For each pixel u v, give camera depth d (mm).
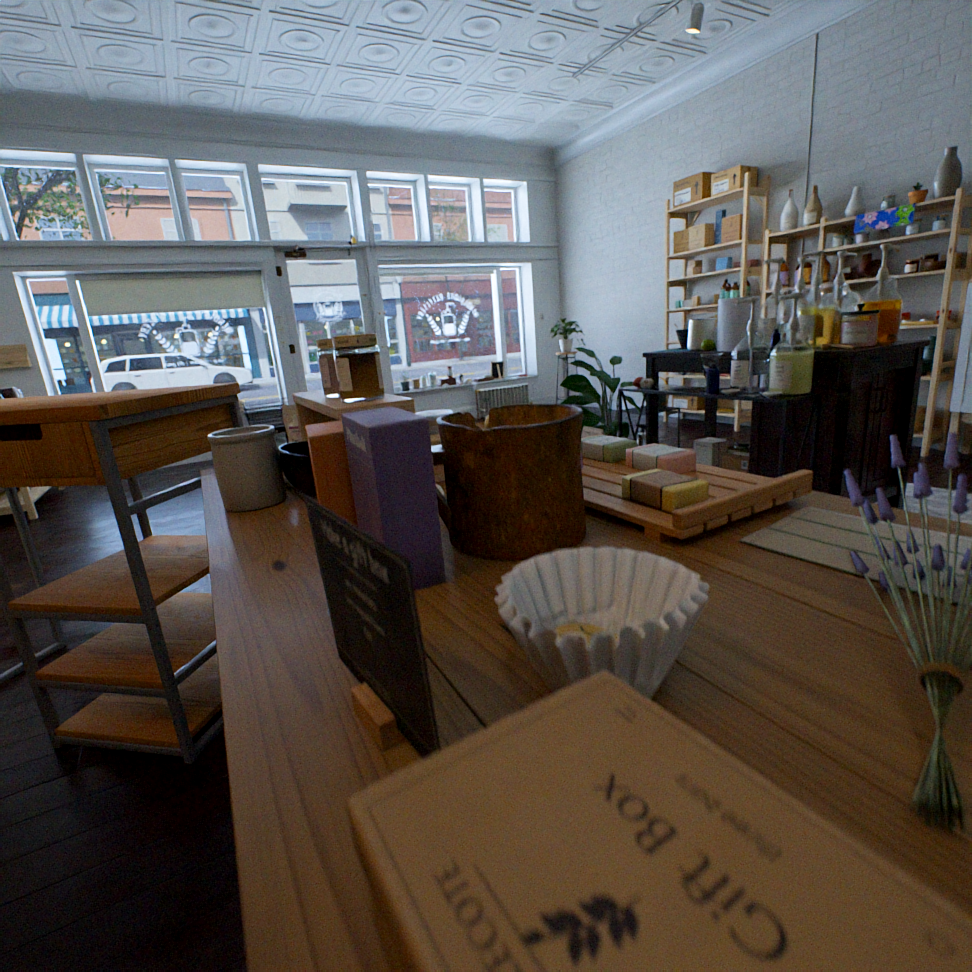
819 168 4275
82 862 1197
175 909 1079
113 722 1562
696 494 598
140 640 1629
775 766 277
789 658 363
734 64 4664
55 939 1038
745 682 343
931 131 3619
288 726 337
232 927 1036
